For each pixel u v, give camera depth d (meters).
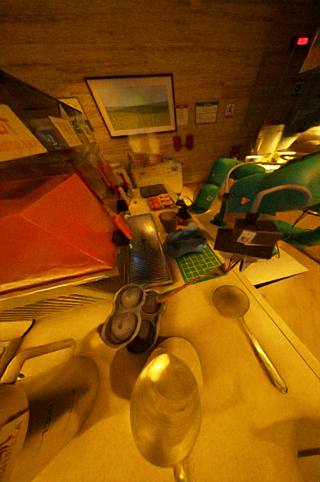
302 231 0.403
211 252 0.540
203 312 0.369
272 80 2.069
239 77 1.950
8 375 0.197
